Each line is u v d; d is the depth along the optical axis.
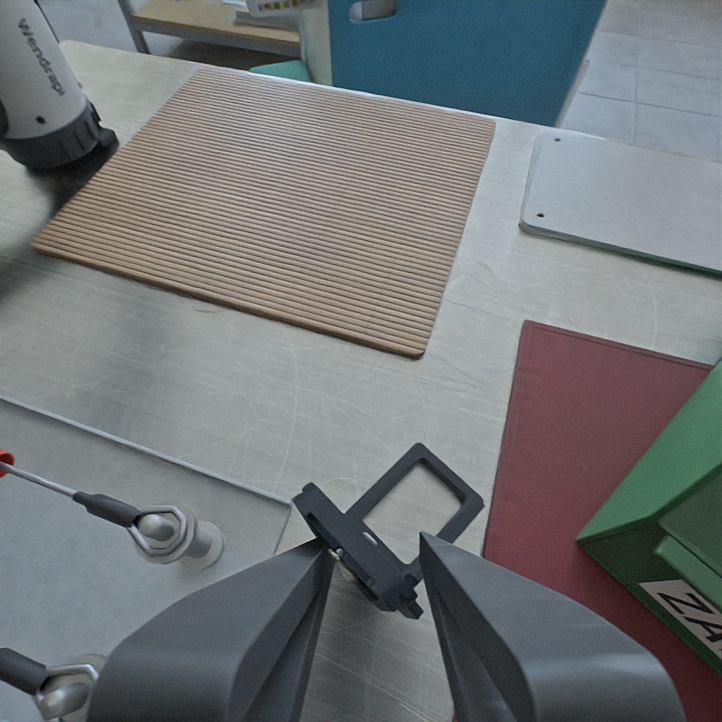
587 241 0.309
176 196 0.333
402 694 0.185
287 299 0.283
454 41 0.838
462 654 0.099
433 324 0.276
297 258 0.300
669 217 0.316
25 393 0.257
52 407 0.252
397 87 0.882
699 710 0.178
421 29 0.802
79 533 0.215
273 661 0.077
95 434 0.235
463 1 0.783
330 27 0.756
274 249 0.305
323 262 0.298
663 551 0.148
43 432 0.241
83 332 0.278
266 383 0.259
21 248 0.314
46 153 0.335
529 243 0.312
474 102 0.962
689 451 0.173
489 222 0.323
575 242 0.313
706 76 1.982
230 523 0.217
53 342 0.274
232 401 0.253
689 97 1.900
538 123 1.061
